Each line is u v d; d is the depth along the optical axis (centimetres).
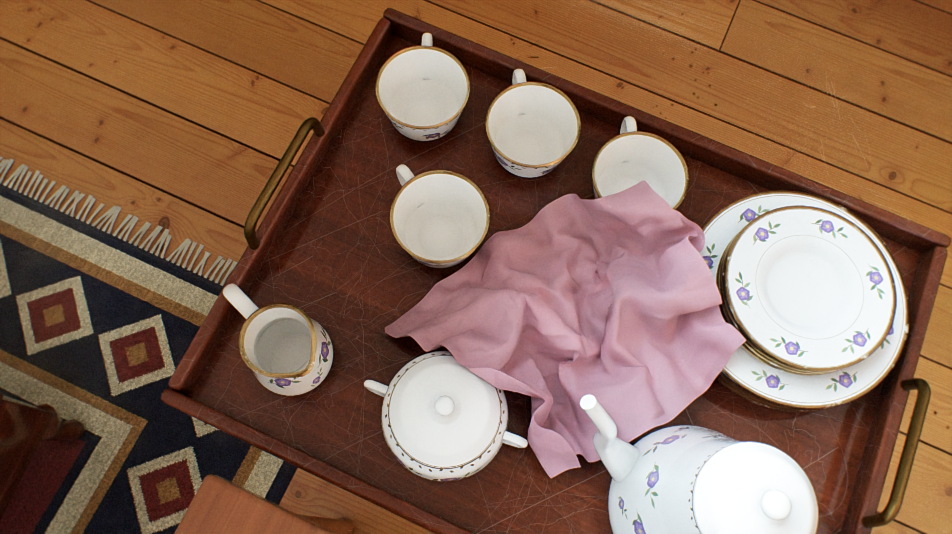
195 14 155.0
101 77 150.1
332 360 66.4
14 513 124.7
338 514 126.8
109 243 139.0
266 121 148.2
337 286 71.3
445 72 74.4
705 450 51.1
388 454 66.8
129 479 126.8
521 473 66.6
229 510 58.4
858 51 156.6
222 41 153.2
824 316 65.5
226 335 69.6
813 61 155.6
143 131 146.8
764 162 73.4
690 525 48.7
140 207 142.1
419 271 72.0
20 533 123.8
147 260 138.2
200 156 145.6
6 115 147.0
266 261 71.8
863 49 156.8
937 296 141.1
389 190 74.4
